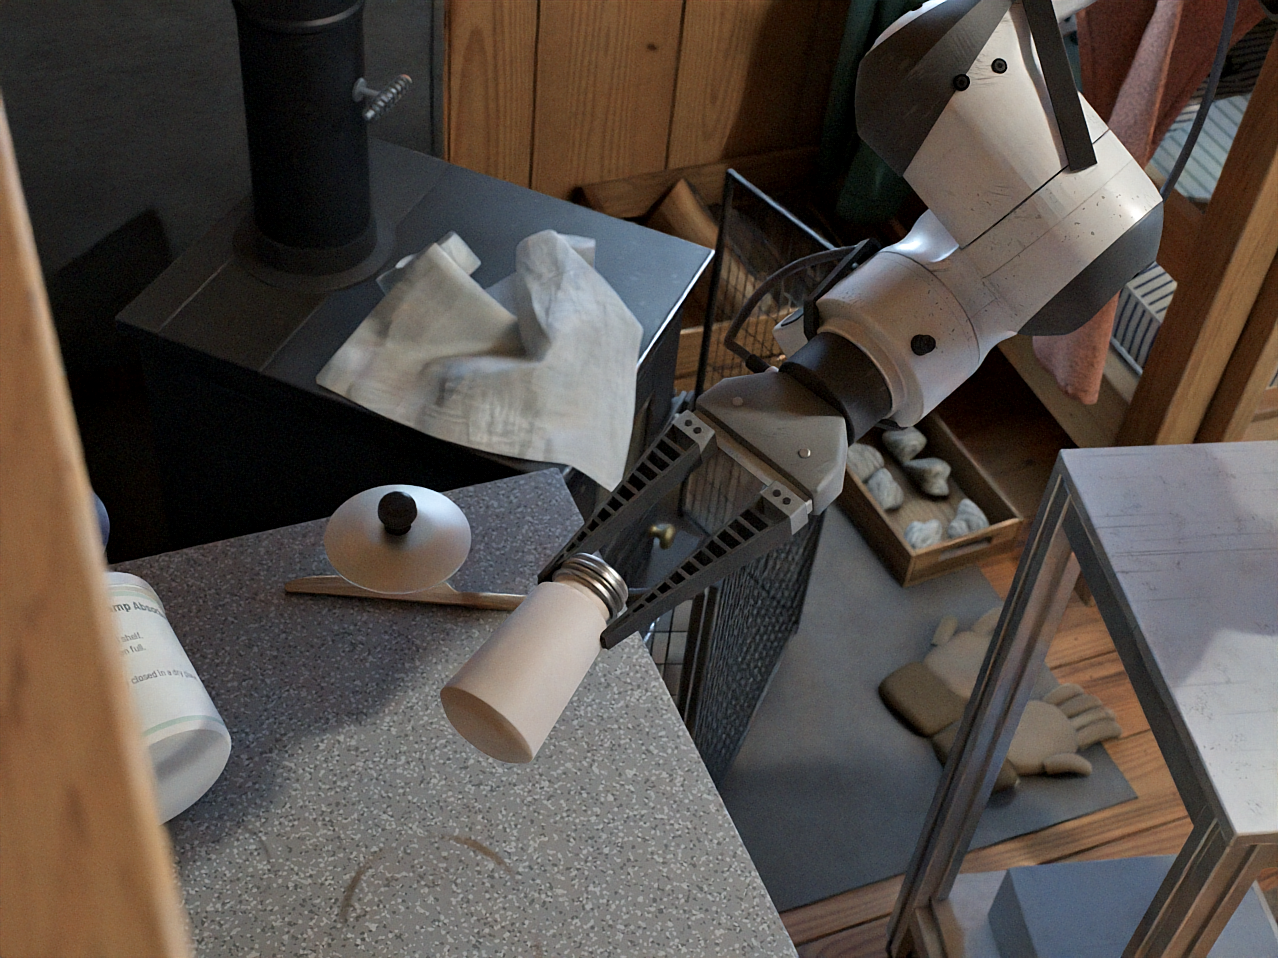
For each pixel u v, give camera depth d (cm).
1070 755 219.6
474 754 109.5
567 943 100.3
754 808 214.6
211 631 115.0
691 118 266.6
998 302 89.8
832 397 89.5
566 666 82.8
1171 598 133.8
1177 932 127.5
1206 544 138.4
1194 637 131.0
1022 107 83.1
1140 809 219.8
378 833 104.7
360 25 168.8
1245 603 134.0
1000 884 192.6
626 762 110.0
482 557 121.8
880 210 259.9
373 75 235.4
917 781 219.6
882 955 201.7
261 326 178.3
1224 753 123.1
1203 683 127.7
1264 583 135.7
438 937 99.9
